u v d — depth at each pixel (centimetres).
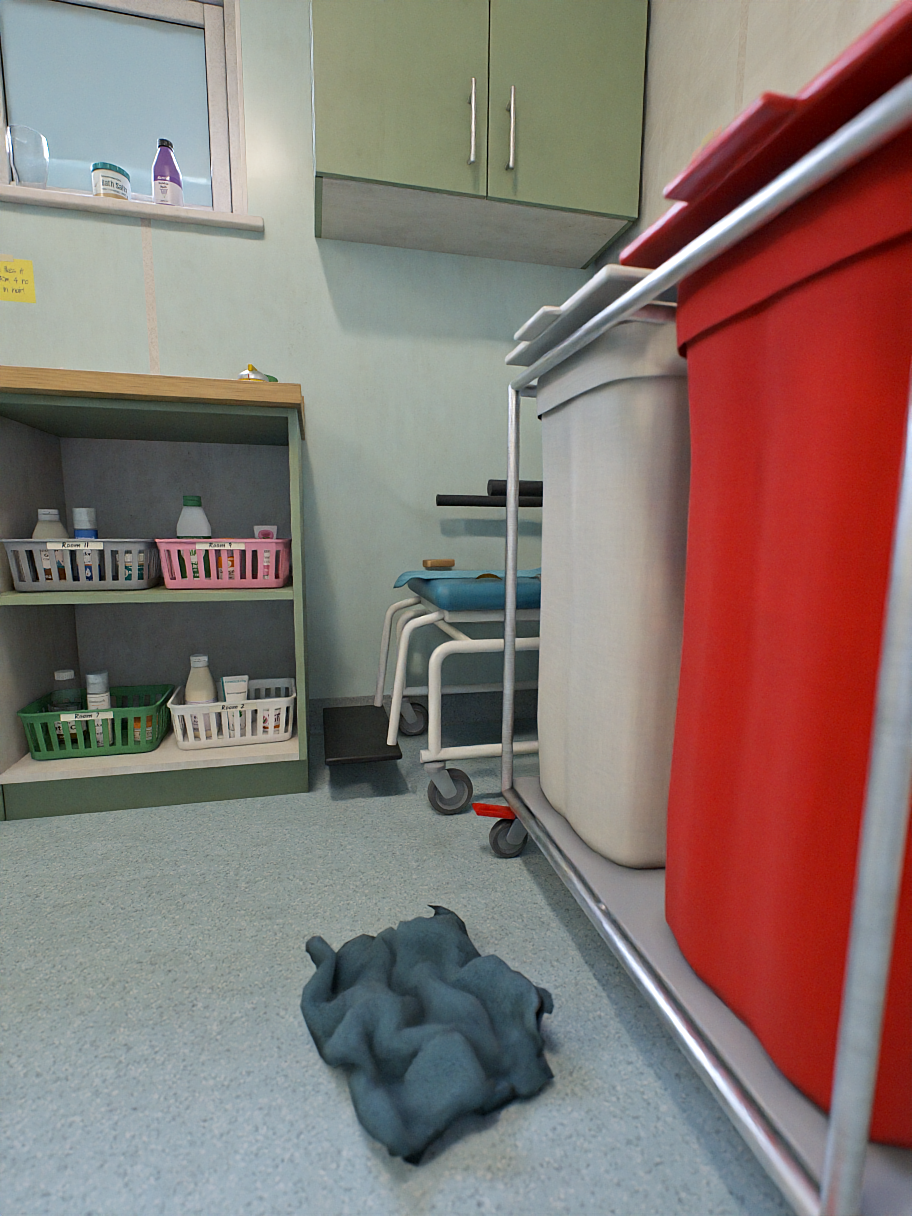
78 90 156.6
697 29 128.0
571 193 142.6
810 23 99.5
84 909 94.2
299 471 129.3
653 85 144.6
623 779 79.2
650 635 76.0
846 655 43.0
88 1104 62.3
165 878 102.7
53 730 123.5
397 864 107.5
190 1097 63.2
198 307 153.8
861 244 38.9
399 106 131.1
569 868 83.0
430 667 121.1
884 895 35.8
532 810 99.5
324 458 166.3
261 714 133.3
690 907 60.9
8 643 121.8
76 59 155.6
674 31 135.9
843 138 36.5
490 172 137.6
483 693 187.1
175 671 163.4
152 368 153.2
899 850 35.4
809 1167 43.8
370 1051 65.3
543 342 87.9
